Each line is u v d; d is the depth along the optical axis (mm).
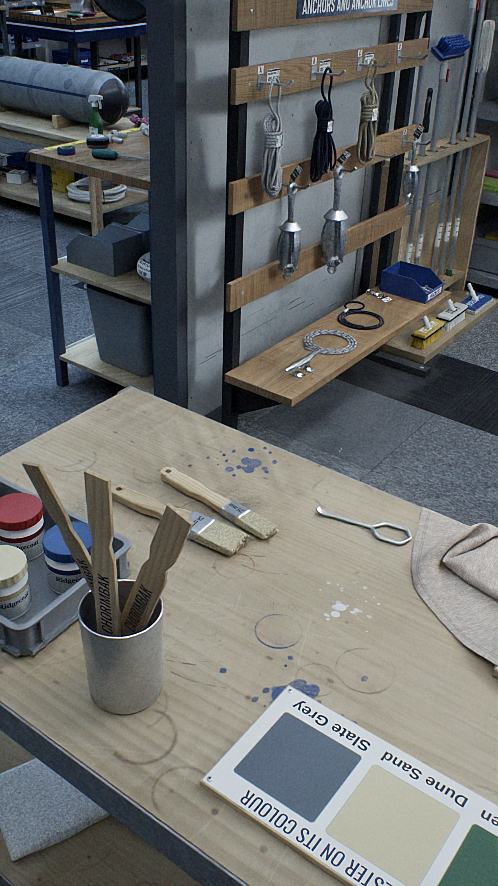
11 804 1194
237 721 859
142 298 2823
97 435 1319
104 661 817
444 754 833
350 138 3142
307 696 880
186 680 903
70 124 4806
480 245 4186
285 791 782
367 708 879
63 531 804
